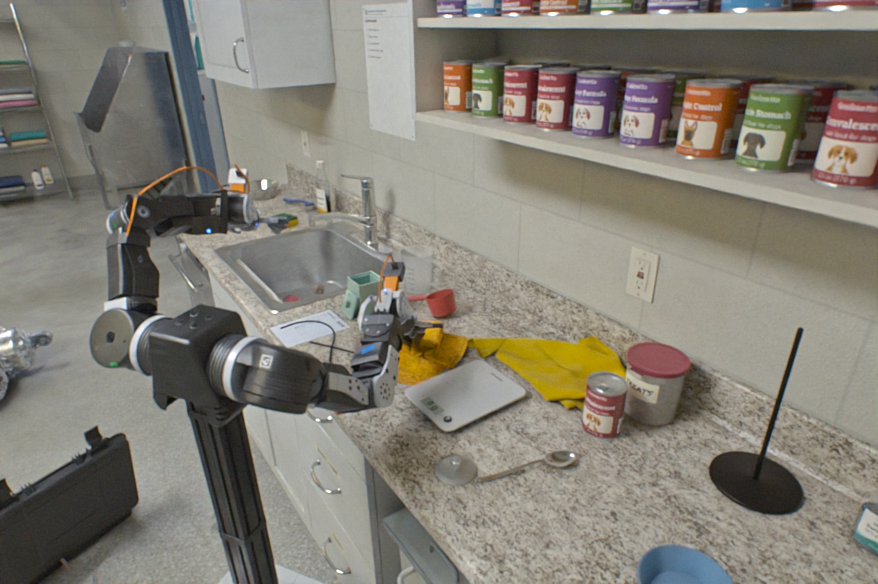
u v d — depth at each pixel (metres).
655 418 1.140
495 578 0.834
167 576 1.881
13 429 2.577
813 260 0.937
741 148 0.799
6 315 3.588
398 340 1.138
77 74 5.904
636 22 0.825
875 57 0.791
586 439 1.103
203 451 0.978
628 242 1.238
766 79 0.865
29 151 5.899
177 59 4.196
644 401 1.132
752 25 0.698
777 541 0.884
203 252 2.028
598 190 1.268
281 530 2.043
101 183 5.474
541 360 1.351
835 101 0.695
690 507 0.947
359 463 1.267
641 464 1.039
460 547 0.883
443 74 1.344
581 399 1.212
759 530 0.903
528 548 0.880
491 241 1.640
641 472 1.021
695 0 0.799
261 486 2.237
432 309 1.535
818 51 0.845
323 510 1.658
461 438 1.111
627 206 1.215
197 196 1.084
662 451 1.069
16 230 5.066
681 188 1.099
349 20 1.972
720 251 1.067
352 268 2.142
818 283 0.940
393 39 1.775
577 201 1.328
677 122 0.978
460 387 1.234
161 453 2.417
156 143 4.500
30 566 1.730
